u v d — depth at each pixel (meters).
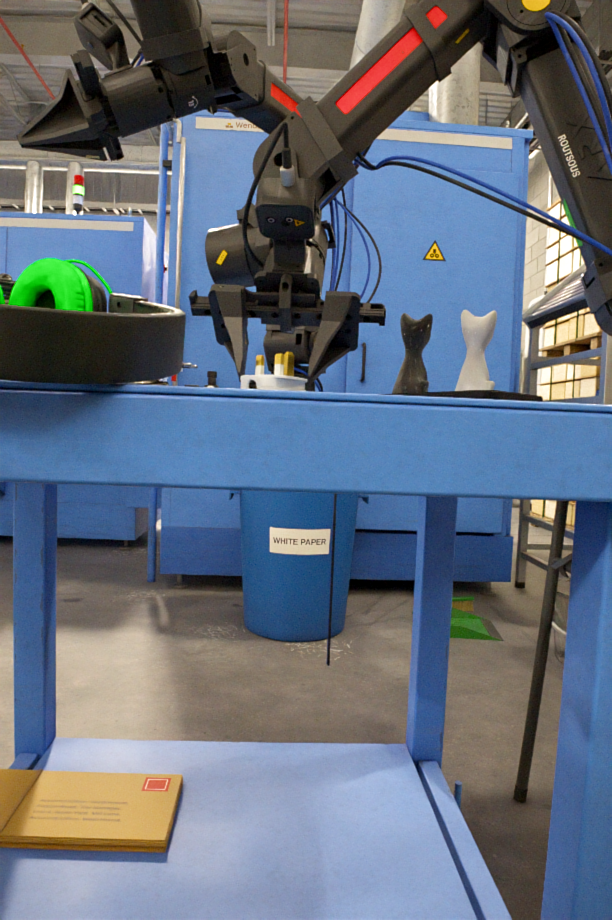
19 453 0.285
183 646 2.060
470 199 2.674
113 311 0.388
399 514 2.736
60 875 0.519
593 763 0.335
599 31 5.837
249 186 2.647
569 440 0.298
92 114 0.557
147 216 10.377
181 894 0.505
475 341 0.614
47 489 0.710
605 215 0.486
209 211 2.644
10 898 0.488
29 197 8.662
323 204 0.660
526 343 6.268
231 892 0.510
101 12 0.577
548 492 0.299
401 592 2.860
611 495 0.301
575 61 0.467
